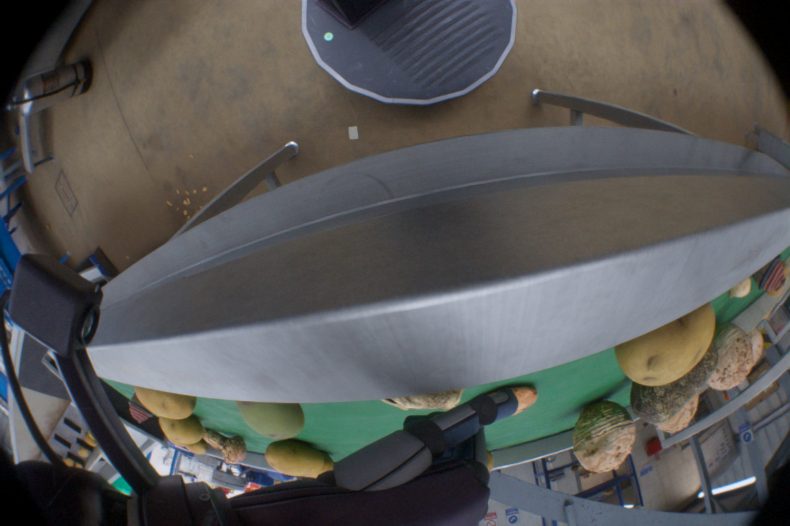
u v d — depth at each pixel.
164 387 0.115
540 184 0.194
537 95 0.634
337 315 0.061
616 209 0.061
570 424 0.430
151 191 0.810
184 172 0.787
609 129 0.167
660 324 0.074
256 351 0.072
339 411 0.247
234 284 0.084
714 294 0.064
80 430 0.501
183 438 0.305
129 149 0.642
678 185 0.062
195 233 0.241
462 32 0.389
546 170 0.206
